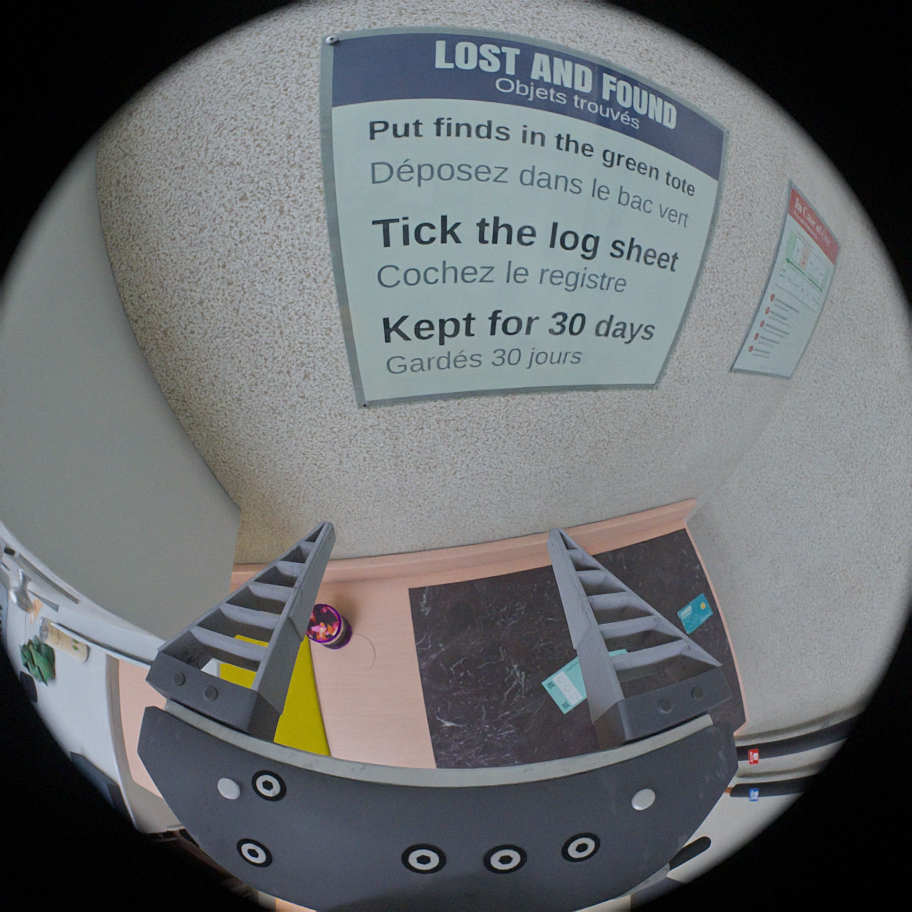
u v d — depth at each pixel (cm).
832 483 28.1
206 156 9.9
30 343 5.5
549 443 37.7
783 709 26.3
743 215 15.9
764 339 27.9
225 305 19.2
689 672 7.1
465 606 52.8
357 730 38.3
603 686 7.0
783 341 28.1
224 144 9.8
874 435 17.2
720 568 58.7
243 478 33.6
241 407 26.6
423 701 42.4
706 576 53.8
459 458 37.1
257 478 34.1
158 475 21.6
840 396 24.6
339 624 43.7
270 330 21.9
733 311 25.1
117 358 15.6
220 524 31.9
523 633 49.6
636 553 58.4
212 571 28.2
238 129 9.3
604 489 48.4
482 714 41.0
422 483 39.6
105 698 25.7
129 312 15.9
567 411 34.1
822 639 23.6
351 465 35.1
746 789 19.4
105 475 14.6
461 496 43.0
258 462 32.2
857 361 18.8
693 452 45.6
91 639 20.5
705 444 44.6
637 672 7.8
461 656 47.3
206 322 19.6
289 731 36.1
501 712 41.1
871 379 16.2
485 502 45.1
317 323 22.5
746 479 51.3
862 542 19.2
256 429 28.8
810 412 32.6
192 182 10.9
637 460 44.0
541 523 53.1
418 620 51.0
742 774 26.6
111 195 7.5
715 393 35.2
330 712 39.8
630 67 7.0
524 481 42.8
